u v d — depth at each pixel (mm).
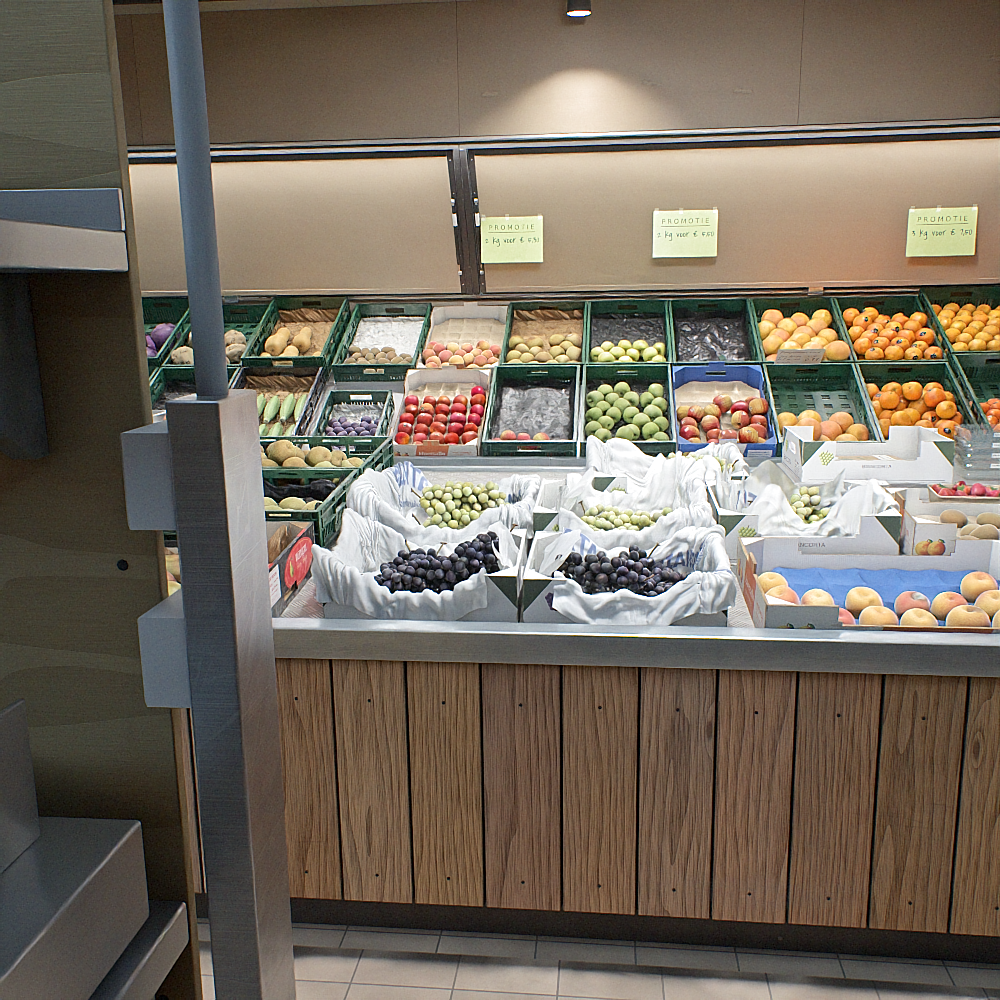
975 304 4884
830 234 4634
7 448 745
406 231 4802
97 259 696
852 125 4257
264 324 4980
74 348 761
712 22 4276
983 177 4397
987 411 4073
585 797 1902
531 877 1949
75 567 801
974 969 1932
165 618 739
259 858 787
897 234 4607
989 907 1862
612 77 4364
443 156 4530
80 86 719
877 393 4287
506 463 4123
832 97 4290
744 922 1985
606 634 1816
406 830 1956
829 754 1832
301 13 4445
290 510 2323
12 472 789
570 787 1901
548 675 1856
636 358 4672
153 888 857
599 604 1915
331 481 2747
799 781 1849
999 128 4229
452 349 4782
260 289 5093
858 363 4408
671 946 2003
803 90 4296
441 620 1983
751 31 4268
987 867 1846
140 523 725
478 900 1973
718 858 1898
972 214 4493
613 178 4535
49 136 729
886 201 4505
